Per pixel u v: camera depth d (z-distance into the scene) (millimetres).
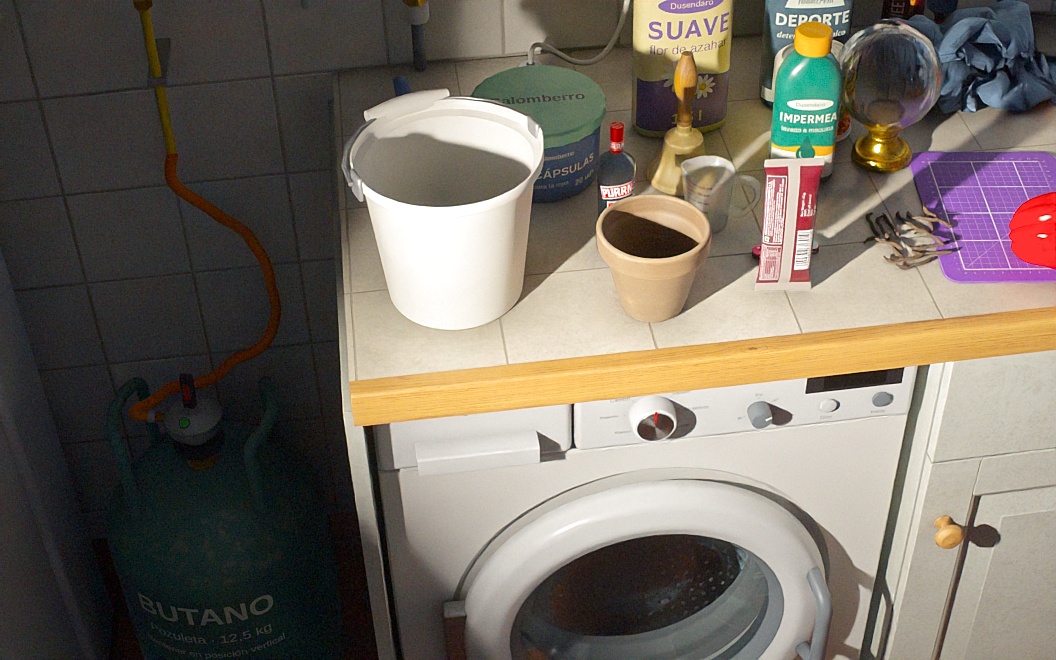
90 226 2038
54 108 1915
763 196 1710
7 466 1845
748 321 1545
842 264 1614
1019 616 1896
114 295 2117
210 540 1933
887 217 1669
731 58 1942
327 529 2084
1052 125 1813
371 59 1935
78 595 2152
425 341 1532
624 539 1697
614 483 1709
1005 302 1560
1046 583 1860
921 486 1726
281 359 2232
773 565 1762
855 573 1858
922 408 1693
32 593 1898
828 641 1940
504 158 1565
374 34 1913
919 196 1705
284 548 1972
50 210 2012
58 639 2005
